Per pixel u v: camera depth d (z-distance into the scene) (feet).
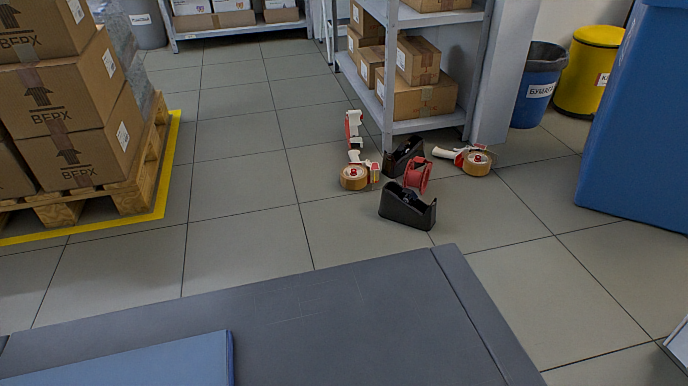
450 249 1.343
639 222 4.479
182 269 4.130
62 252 4.372
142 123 5.469
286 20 9.651
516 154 5.618
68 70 3.751
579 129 6.103
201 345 1.048
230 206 4.904
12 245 4.480
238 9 9.270
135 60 9.042
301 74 8.121
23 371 1.048
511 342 1.072
